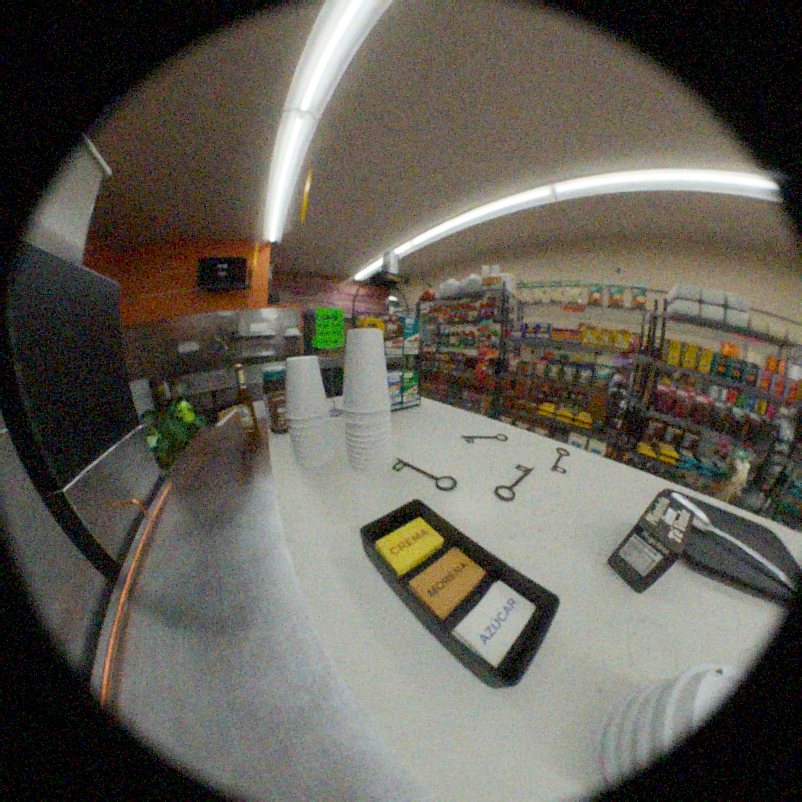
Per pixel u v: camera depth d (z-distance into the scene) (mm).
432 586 144
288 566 181
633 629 59
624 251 1413
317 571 163
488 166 1081
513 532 219
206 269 1662
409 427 566
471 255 3279
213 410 2303
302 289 4150
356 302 5226
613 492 255
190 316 1862
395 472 358
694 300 399
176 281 1515
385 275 531
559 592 128
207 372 2266
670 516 105
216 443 439
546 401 3006
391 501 284
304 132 605
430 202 1805
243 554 177
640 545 106
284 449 407
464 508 269
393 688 67
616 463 343
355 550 197
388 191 1599
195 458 350
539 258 2452
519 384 3358
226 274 1898
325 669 83
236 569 153
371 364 300
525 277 2756
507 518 244
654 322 664
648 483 251
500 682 54
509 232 2235
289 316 2996
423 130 751
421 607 113
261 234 2016
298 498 269
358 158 1049
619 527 182
